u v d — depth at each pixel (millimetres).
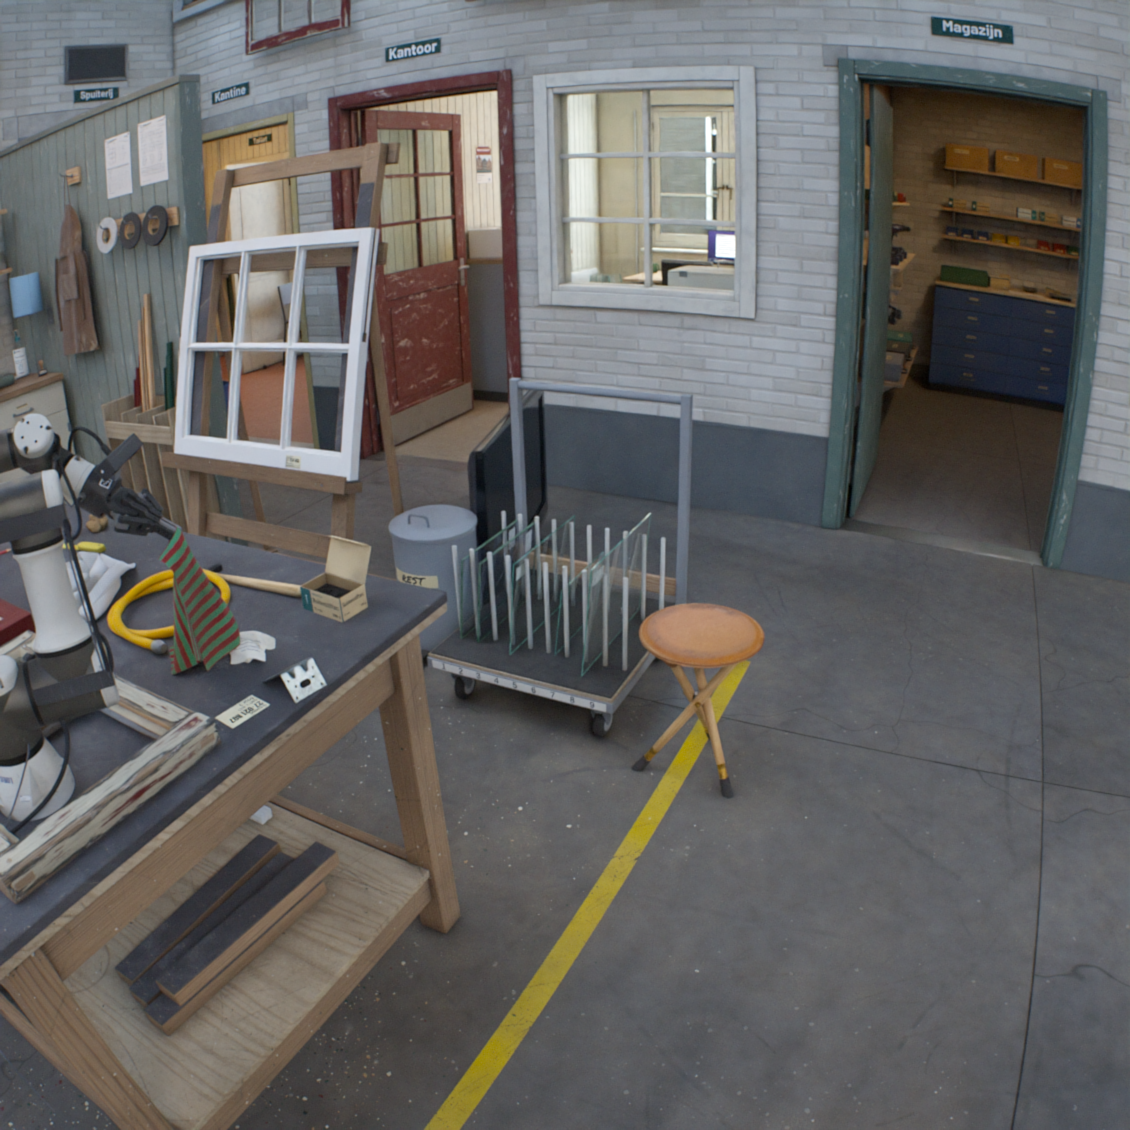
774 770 2364
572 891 1972
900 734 2477
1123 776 2168
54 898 824
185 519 3639
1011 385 6105
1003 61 2684
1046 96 2662
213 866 1728
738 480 4044
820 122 3166
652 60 3342
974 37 2689
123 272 3371
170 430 3315
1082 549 3389
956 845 2015
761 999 1640
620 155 3661
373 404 4983
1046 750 2332
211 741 1104
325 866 1667
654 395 2591
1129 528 3241
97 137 3127
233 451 3026
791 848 2070
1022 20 2556
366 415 4943
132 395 3638
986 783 2228
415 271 5000
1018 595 3261
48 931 807
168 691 1244
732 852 2073
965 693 2651
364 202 2669
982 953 1672
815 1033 1540
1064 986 1531
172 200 3073
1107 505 3257
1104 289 2906
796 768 2366
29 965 814
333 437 5057
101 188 3236
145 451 3492
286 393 2882
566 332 4118
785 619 3157
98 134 3118
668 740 2336
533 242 3986
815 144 3219
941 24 2726
